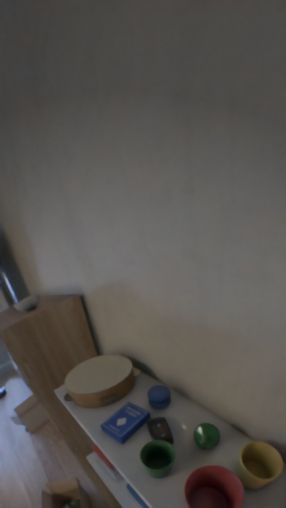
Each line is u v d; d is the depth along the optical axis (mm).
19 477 2037
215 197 140
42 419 2468
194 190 148
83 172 218
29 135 197
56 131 165
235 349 275
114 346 607
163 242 240
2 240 876
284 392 242
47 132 174
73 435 894
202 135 91
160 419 404
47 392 695
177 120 88
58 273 591
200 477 289
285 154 66
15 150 256
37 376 635
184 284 271
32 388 649
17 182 363
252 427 335
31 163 267
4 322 570
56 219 382
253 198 115
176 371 435
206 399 406
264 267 163
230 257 186
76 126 144
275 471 269
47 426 2489
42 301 677
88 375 512
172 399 461
